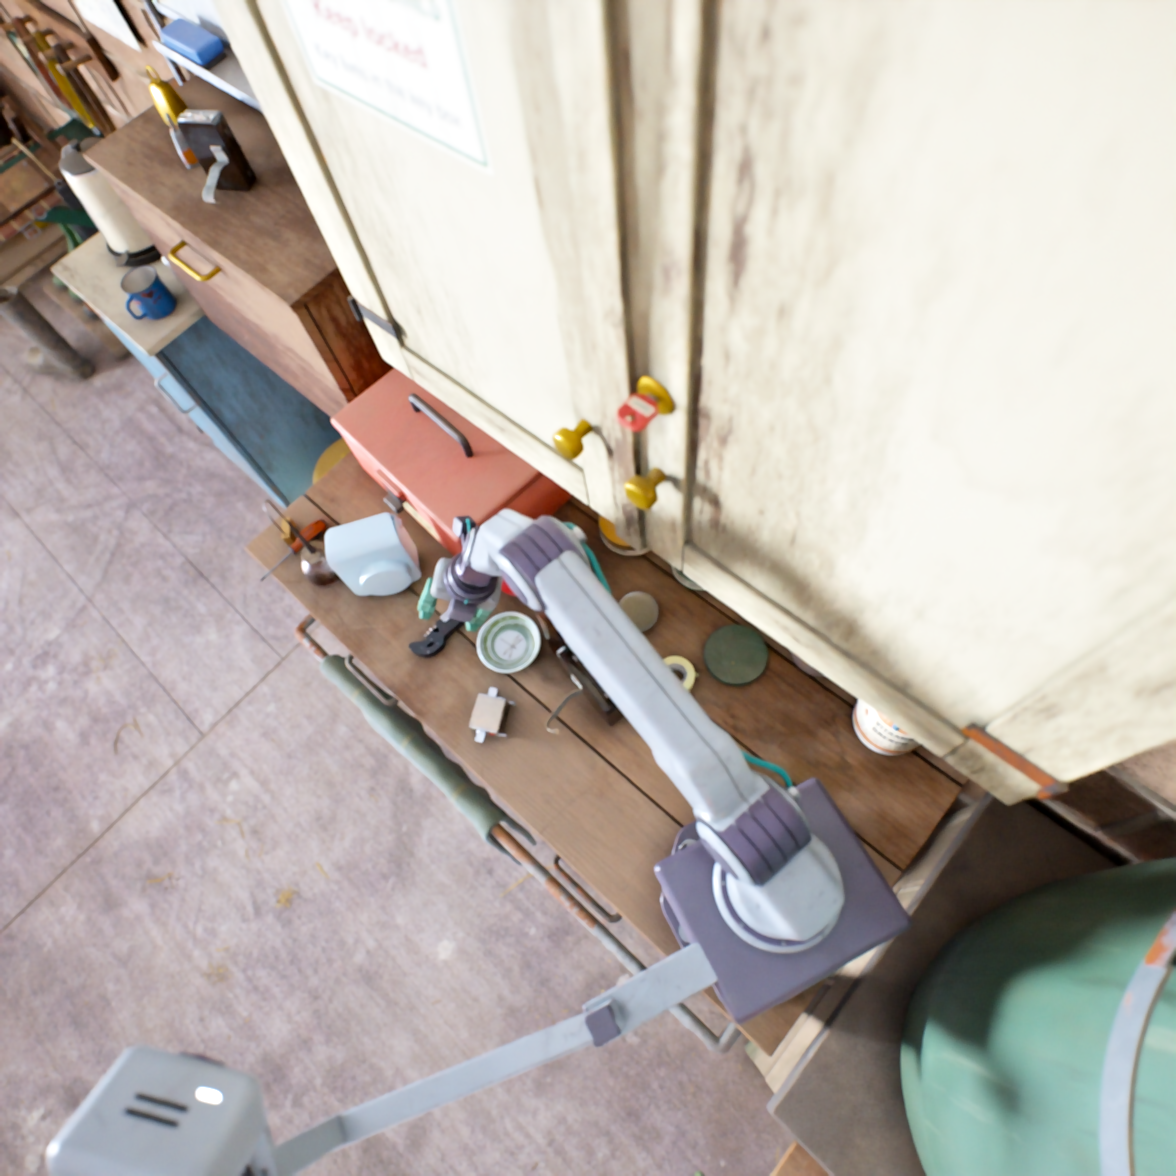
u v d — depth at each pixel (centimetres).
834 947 73.9
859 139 30.7
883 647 60.4
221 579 233.5
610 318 50.3
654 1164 156.9
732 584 70.4
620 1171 157.1
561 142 42.3
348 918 185.8
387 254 72.3
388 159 58.8
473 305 67.3
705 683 109.2
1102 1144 52.6
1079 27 23.4
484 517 110.0
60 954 191.3
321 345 121.3
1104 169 25.6
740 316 43.6
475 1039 170.9
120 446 263.0
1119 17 22.6
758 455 52.9
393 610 120.9
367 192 65.6
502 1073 65.4
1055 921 72.8
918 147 29.3
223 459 254.1
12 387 283.0
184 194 126.0
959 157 28.5
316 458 225.6
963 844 116.8
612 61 35.3
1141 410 30.8
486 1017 172.5
